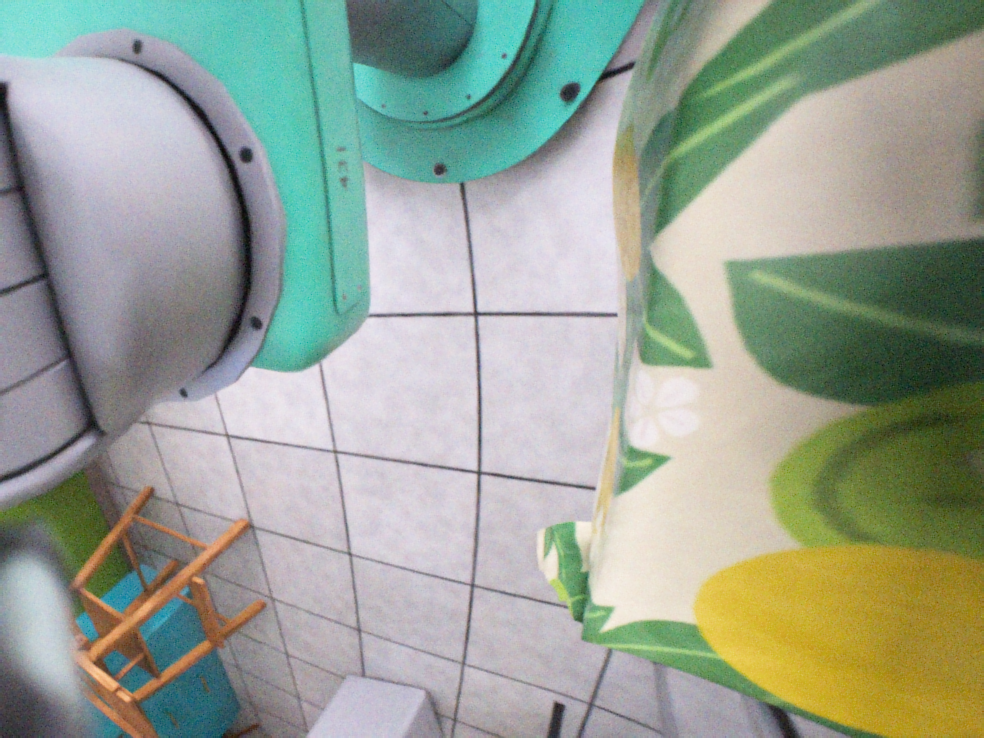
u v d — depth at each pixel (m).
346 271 0.197
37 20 0.187
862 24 0.129
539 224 0.742
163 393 0.193
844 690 0.203
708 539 0.202
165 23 0.152
